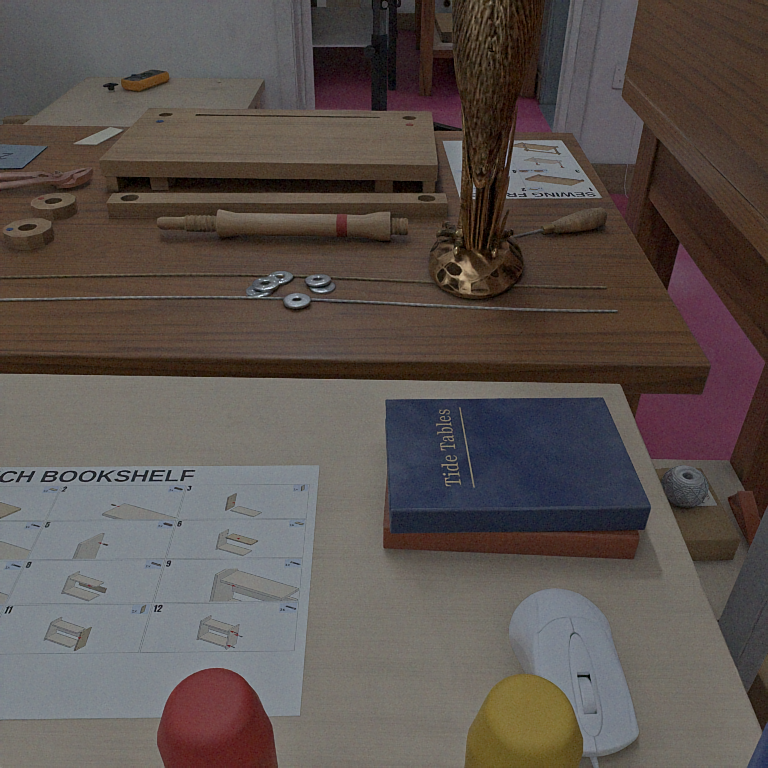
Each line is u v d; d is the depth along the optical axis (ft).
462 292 2.526
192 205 3.048
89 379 2.148
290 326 2.394
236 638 1.450
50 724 1.307
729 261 2.624
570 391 2.121
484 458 1.677
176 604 1.514
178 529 1.679
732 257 2.601
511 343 2.323
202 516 1.712
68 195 3.126
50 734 1.293
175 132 3.525
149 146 3.359
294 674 1.389
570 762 0.639
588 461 1.672
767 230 2.122
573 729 0.639
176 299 2.529
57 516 1.708
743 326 2.511
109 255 2.793
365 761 1.260
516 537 1.597
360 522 1.704
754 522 4.135
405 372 2.270
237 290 2.583
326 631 1.467
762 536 1.957
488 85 2.160
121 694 1.353
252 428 1.974
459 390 2.120
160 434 1.951
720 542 3.927
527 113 12.995
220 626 1.472
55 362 2.269
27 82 9.350
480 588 1.555
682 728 1.312
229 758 0.633
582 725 1.250
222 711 0.643
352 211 3.076
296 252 2.828
